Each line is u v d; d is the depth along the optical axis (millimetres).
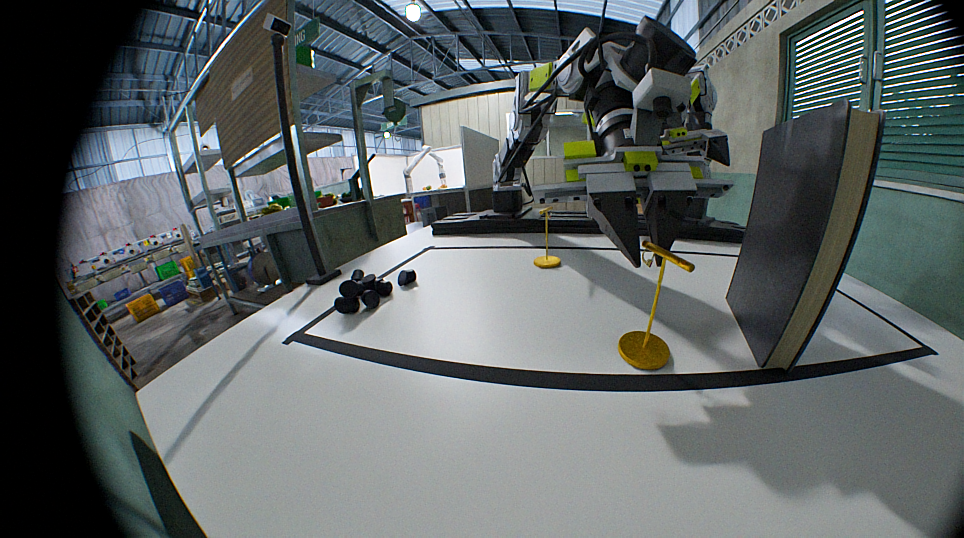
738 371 177
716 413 144
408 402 164
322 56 3510
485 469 122
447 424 150
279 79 222
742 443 118
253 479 80
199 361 157
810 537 55
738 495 90
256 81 549
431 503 100
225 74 511
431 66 6241
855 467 73
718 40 1461
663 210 185
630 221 188
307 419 134
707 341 220
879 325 192
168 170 2165
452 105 3379
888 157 471
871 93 451
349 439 127
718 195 192
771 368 172
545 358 214
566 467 123
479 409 163
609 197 189
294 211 840
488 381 188
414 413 155
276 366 179
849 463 77
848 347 172
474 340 239
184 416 92
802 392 140
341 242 1038
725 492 94
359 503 91
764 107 1183
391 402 162
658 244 187
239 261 3779
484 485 113
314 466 103
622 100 205
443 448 132
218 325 1331
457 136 3622
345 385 172
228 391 134
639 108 164
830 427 105
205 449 80
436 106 3402
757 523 73
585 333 246
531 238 616
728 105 1604
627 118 194
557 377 192
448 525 90
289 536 62
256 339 215
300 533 66
